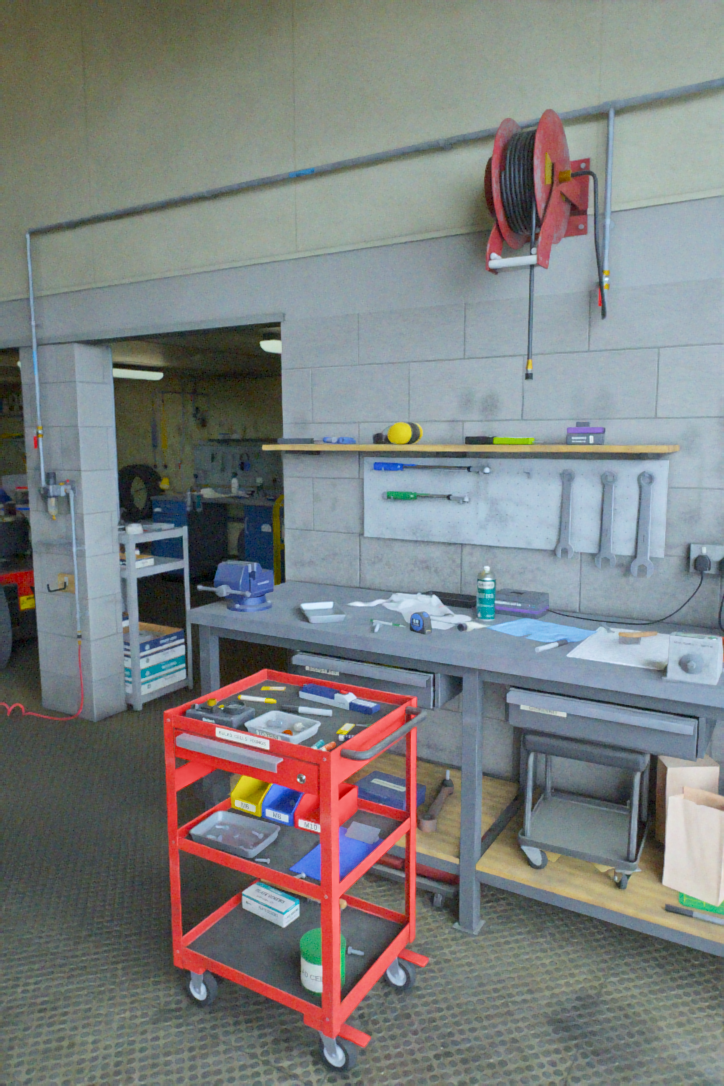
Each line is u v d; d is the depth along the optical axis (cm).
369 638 240.5
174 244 346.1
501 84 263.6
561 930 238.9
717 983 215.6
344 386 309.6
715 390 241.2
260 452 801.3
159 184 346.3
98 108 359.4
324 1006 180.0
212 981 206.1
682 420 247.1
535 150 219.0
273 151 313.5
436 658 229.3
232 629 274.1
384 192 290.7
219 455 830.1
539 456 272.4
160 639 443.0
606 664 211.0
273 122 311.8
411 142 282.8
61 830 301.0
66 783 341.8
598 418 260.4
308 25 298.4
